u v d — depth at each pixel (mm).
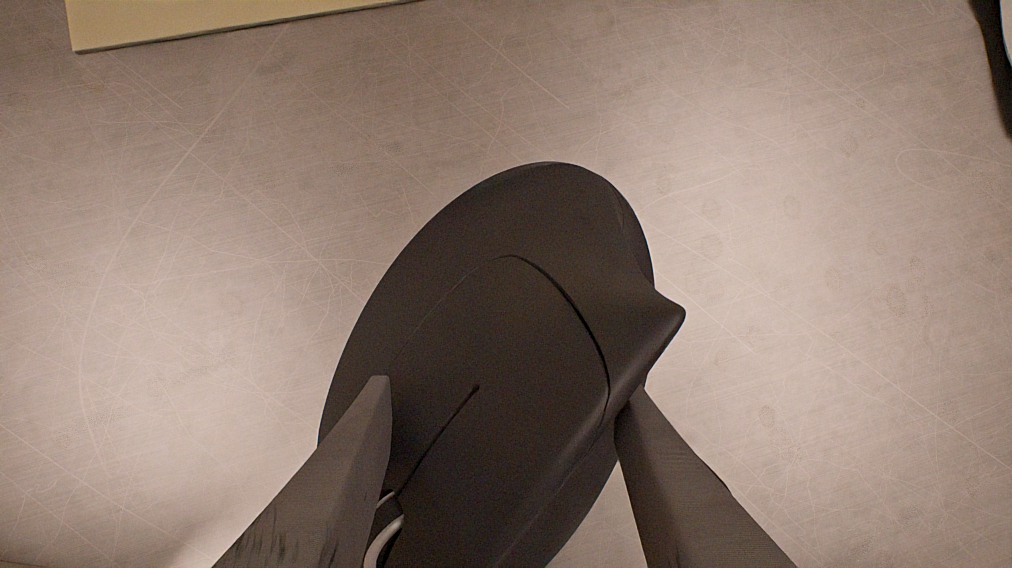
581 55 204
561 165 196
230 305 184
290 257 187
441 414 138
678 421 190
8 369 176
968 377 200
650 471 114
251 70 194
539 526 167
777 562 89
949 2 219
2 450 173
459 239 174
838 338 198
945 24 218
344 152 193
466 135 197
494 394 131
